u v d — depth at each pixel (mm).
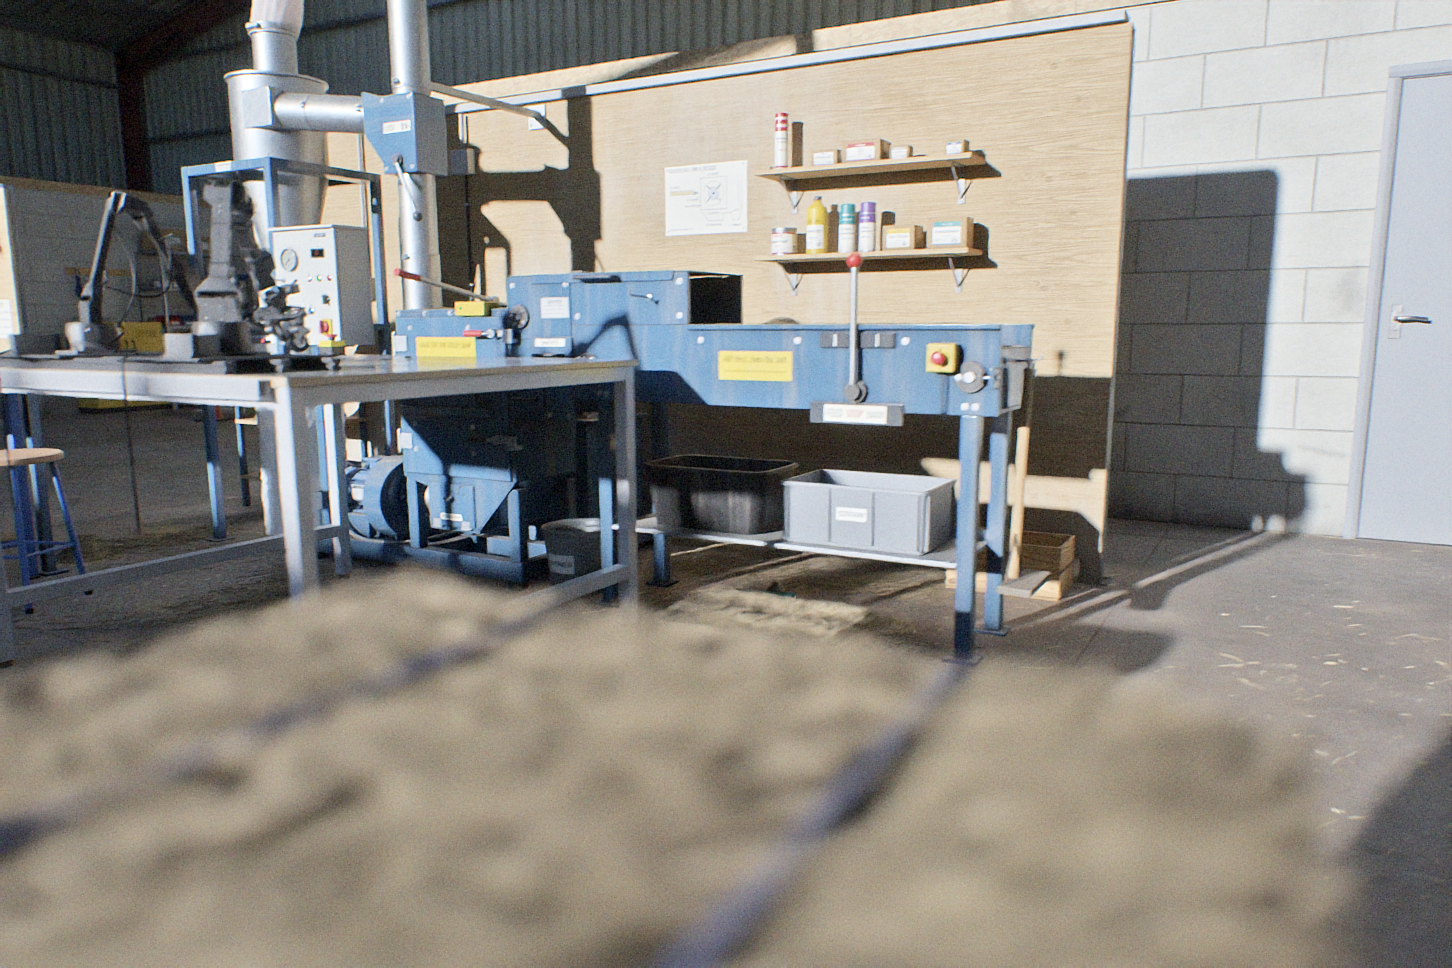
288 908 242
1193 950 228
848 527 3216
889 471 4279
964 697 398
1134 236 5062
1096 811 296
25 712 366
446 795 310
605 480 3602
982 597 3776
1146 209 5018
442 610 510
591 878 267
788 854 272
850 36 5599
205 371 2316
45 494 4125
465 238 5230
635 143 4653
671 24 11505
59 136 15501
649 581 3977
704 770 320
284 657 429
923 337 2962
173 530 5057
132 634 3350
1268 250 4788
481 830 291
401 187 4222
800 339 3154
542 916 248
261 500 5921
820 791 319
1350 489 4753
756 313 4477
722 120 4422
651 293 3396
